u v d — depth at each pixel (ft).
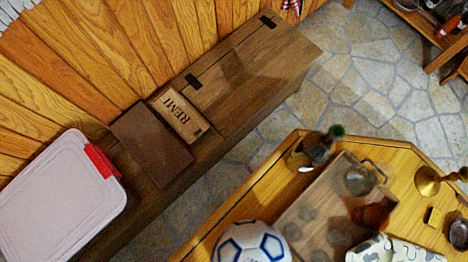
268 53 3.848
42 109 2.371
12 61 1.792
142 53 2.892
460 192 2.224
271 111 4.827
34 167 2.549
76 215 2.407
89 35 2.189
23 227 2.363
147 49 2.904
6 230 2.348
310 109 5.161
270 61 3.807
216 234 2.160
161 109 3.400
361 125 5.053
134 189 3.274
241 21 3.943
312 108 5.167
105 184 2.496
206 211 4.603
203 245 2.134
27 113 2.256
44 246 2.313
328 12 5.889
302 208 2.187
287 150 2.376
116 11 2.209
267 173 2.307
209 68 3.783
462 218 2.078
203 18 3.218
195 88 3.683
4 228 2.354
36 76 2.082
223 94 3.656
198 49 3.674
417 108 5.156
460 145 4.906
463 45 4.235
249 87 3.684
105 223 2.386
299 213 2.175
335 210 2.178
